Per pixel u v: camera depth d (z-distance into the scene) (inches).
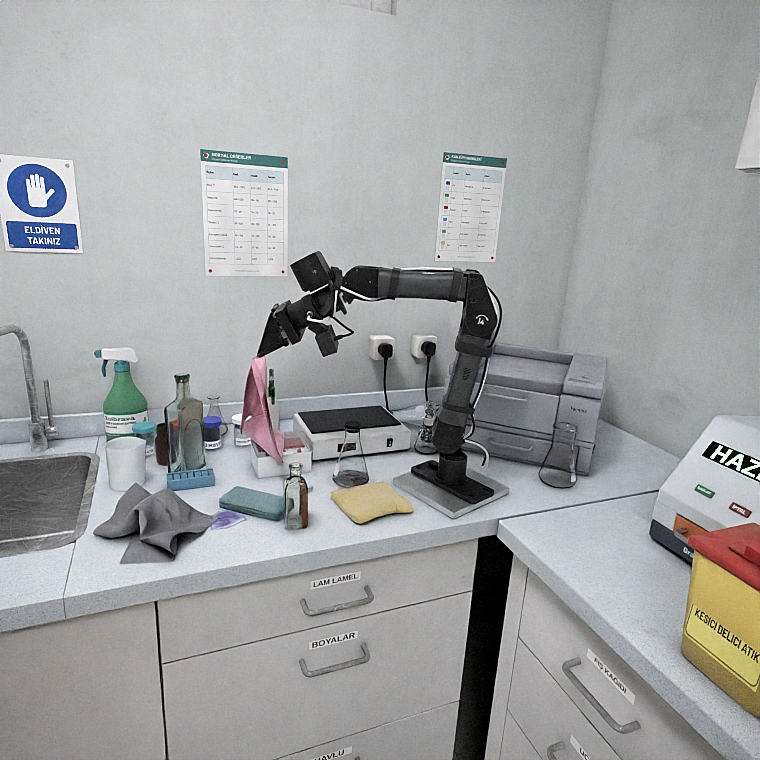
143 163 50.00
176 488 44.91
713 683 29.00
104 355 49.94
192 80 49.52
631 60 60.44
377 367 64.95
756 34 48.22
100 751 37.84
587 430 50.23
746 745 25.67
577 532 42.23
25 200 47.52
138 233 51.50
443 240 63.21
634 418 62.92
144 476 45.78
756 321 49.54
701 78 53.07
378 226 59.90
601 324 66.69
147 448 50.10
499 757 47.92
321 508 43.55
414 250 62.30
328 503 44.35
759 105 36.86
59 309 50.96
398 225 60.72
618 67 62.13
